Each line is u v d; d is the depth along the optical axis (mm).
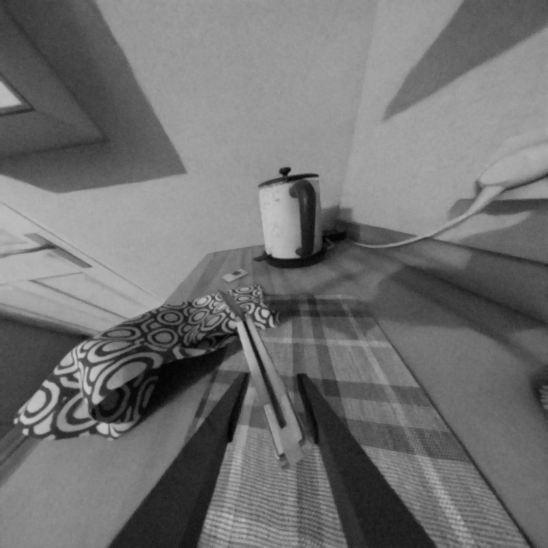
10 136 232
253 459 89
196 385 133
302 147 329
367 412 100
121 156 309
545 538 61
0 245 436
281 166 353
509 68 130
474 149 161
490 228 165
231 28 215
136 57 225
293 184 194
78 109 244
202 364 150
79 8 194
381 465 81
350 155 348
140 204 383
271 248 310
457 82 161
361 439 90
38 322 761
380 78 237
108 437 106
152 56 226
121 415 94
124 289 635
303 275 283
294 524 70
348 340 148
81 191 348
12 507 87
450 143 178
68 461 101
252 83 255
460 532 63
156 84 245
